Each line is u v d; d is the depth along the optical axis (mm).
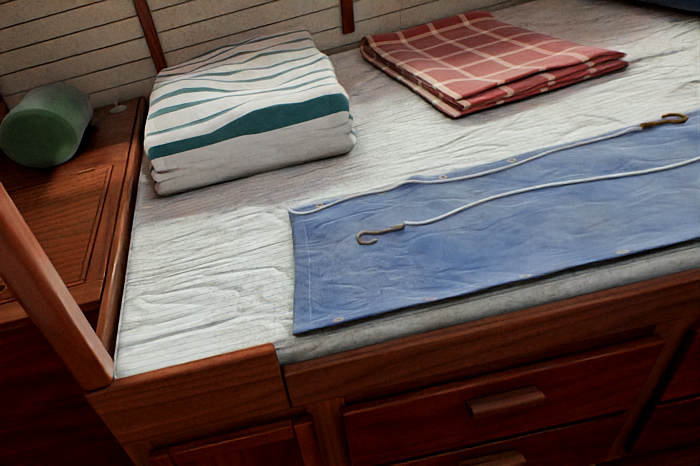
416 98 1326
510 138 1074
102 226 1122
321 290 824
